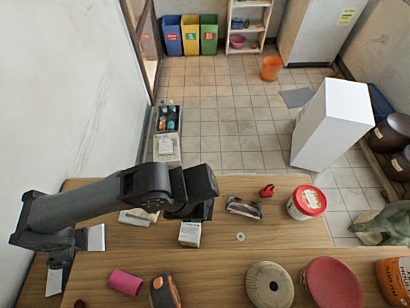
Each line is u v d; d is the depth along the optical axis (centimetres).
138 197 30.1
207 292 37.5
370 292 37.1
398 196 160.6
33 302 62.7
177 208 38.9
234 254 40.9
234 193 81.4
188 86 247.3
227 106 227.3
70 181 85.4
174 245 71.0
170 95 238.8
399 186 164.2
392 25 187.9
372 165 175.4
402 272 33.2
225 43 289.7
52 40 81.5
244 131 207.0
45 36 77.9
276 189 82.0
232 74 259.1
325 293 32.5
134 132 176.4
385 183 165.9
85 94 103.7
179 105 215.7
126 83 159.9
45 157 76.8
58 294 63.7
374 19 207.4
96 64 115.1
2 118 60.6
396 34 184.2
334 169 181.3
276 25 275.6
